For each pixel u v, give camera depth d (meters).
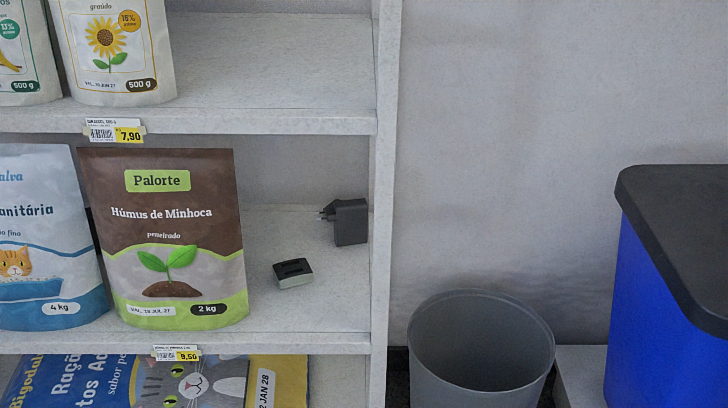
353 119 0.863
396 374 1.688
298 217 1.349
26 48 0.840
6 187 0.973
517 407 1.281
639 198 1.170
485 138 1.356
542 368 1.382
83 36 0.831
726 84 1.300
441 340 1.507
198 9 1.208
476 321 1.496
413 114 1.325
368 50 1.042
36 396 1.304
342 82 0.947
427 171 1.396
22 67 0.849
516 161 1.386
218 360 1.378
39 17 0.836
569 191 1.427
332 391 1.487
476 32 1.238
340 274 1.210
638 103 1.319
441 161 1.383
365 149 1.366
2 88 0.863
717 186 1.193
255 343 1.073
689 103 1.321
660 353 1.129
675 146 1.372
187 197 0.982
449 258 1.519
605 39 1.248
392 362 1.677
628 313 1.264
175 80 0.944
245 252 1.256
